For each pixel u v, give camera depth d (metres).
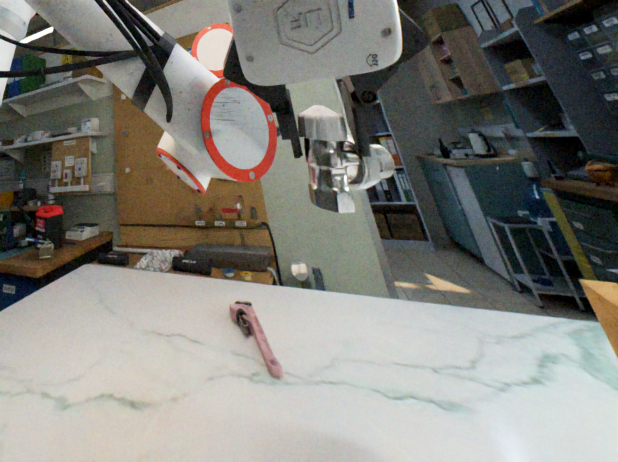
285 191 1.477
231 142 0.271
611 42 1.762
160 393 0.546
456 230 3.521
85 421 0.504
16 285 1.472
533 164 2.779
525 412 0.437
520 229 2.727
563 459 0.373
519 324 0.621
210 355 0.631
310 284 1.337
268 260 1.332
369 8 0.174
